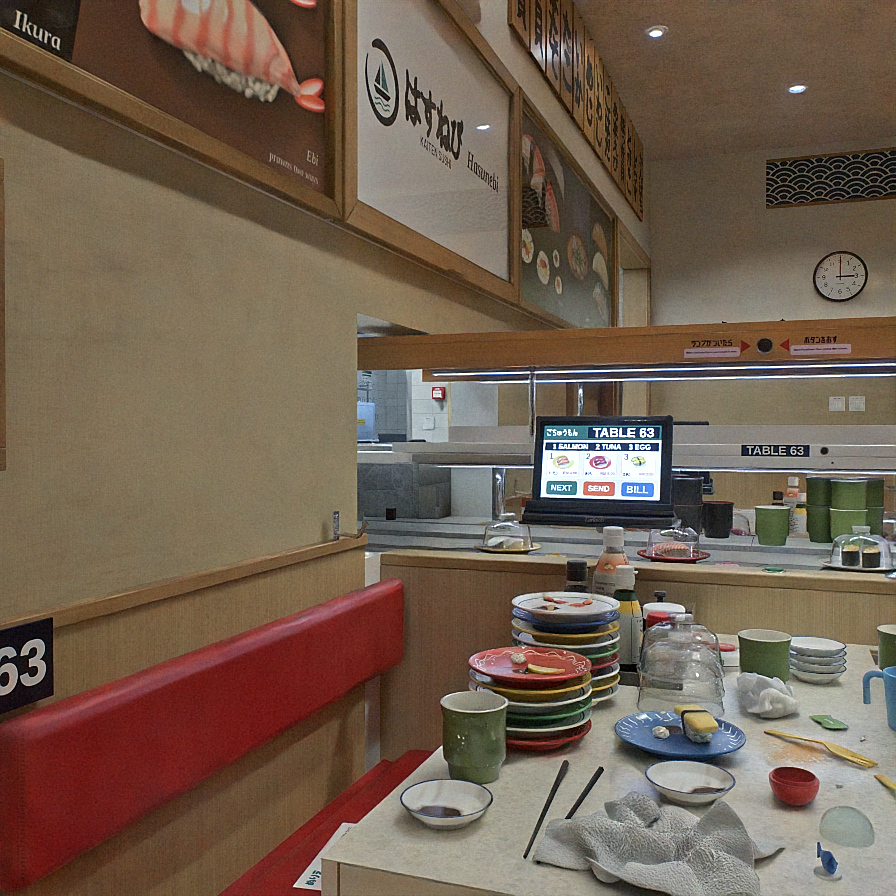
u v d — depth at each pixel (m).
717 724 0.999
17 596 0.978
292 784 1.500
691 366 1.811
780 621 1.588
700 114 4.796
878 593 1.533
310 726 1.556
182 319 1.244
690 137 5.171
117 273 1.122
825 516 1.903
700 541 1.936
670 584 1.655
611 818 0.828
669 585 1.655
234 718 1.246
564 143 3.408
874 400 5.202
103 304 1.099
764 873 0.743
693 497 1.915
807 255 5.316
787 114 4.794
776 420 5.392
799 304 5.336
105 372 1.103
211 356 1.308
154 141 1.186
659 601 1.583
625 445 1.599
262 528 1.440
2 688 0.920
